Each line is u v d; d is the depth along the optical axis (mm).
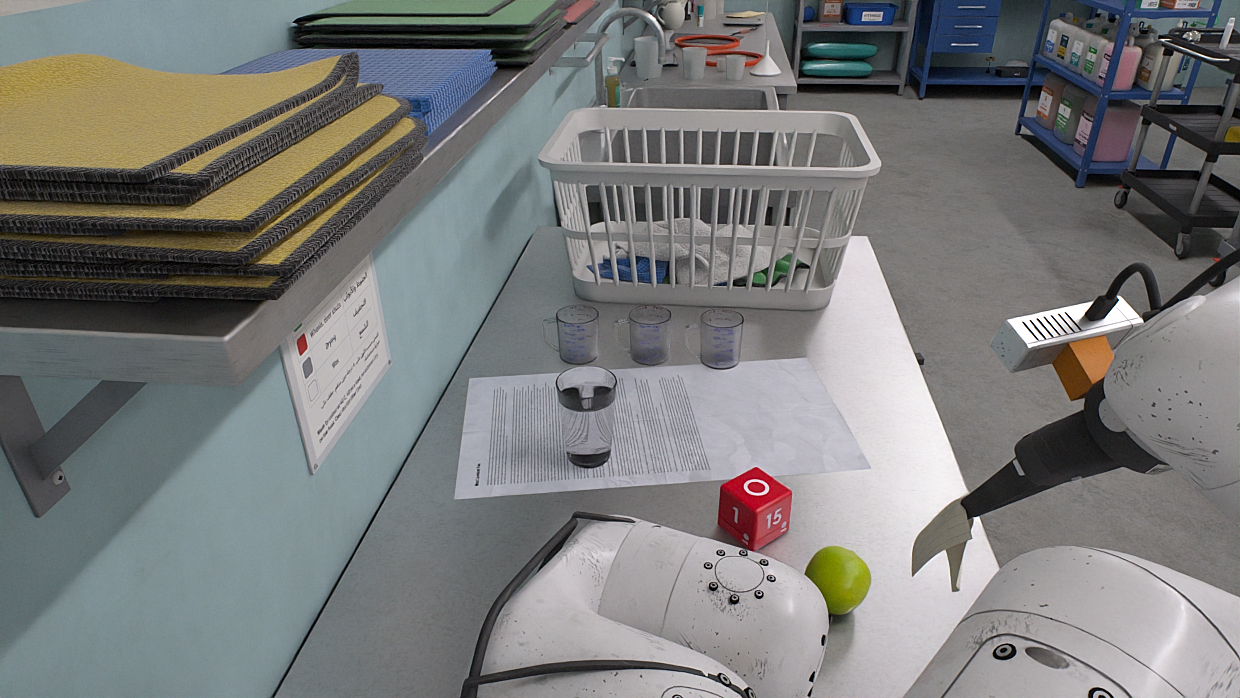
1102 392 463
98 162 314
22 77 430
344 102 428
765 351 1366
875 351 1362
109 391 471
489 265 1533
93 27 542
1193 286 415
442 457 1120
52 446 497
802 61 7021
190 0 639
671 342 1396
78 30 530
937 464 1096
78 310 320
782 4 7038
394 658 829
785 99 3131
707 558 499
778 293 1478
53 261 318
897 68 7192
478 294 1469
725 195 2056
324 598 916
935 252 3945
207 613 698
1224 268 399
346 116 434
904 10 6924
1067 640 226
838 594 839
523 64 727
